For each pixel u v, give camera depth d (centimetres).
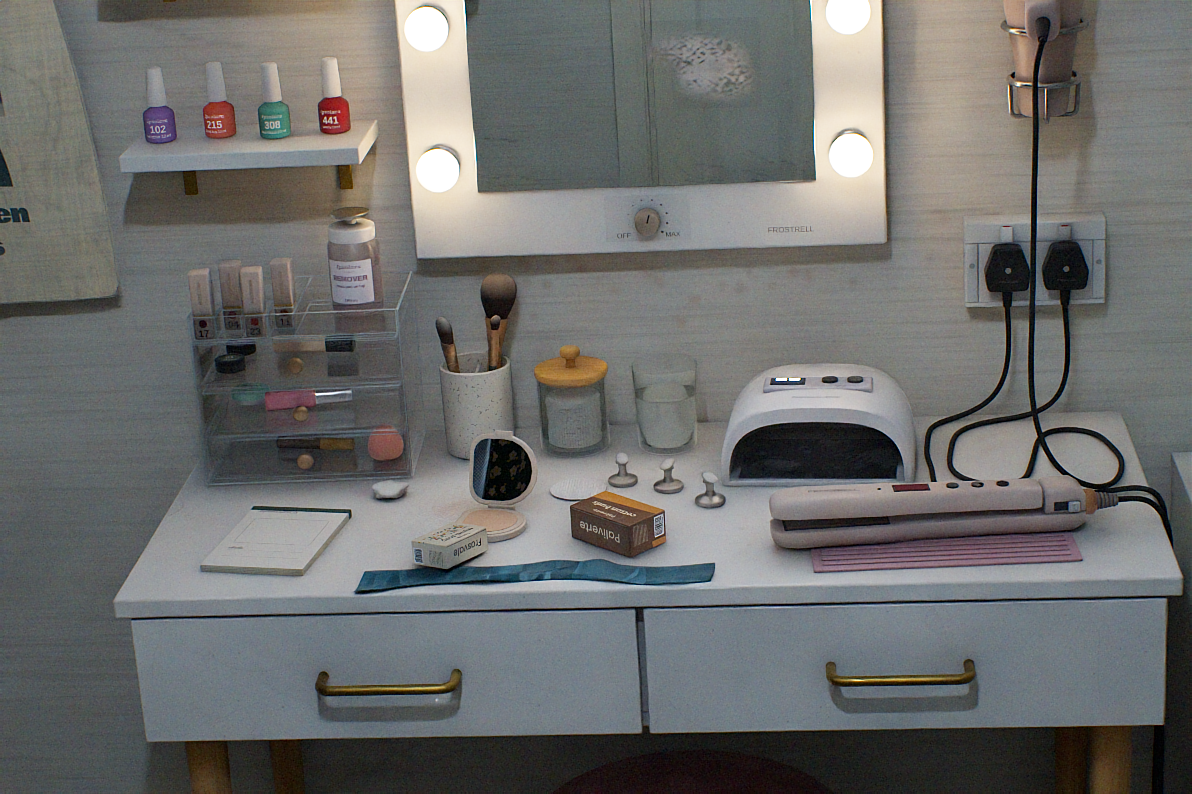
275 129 253.7
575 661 230.9
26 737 289.5
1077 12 242.8
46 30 257.1
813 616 227.6
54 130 259.6
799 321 265.0
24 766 290.9
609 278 264.9
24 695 287.6
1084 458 252.0
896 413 248.1
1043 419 263.2
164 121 254.5
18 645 285.4
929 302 263.2
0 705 288.3
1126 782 236.6
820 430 262.3
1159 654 226.4
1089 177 257.3
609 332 267.0
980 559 228.8
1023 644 227.0
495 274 260.0
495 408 259.3
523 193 257.6
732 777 251.3
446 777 287.3
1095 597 225.5
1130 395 265.2
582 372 258.6
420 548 233.6
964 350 264.8
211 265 267.6
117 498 278.0
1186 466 261.6
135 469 276.6
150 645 233.5
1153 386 264.6
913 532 232.5
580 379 257.0
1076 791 273.3
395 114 260.3
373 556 238.3
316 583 232.9
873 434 260.3
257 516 247.7
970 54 253.7
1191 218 258.0
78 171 261.4
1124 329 262.7
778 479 249.8
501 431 245.9
